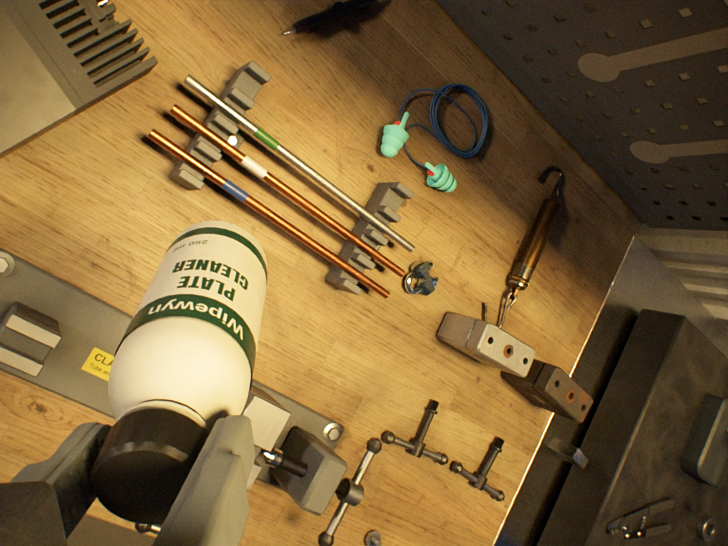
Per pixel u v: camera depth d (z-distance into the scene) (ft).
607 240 2.891
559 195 2.642
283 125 2.030
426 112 2.313
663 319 3.180
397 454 2.381
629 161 2.509
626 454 2.960
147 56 1.800
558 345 2.784
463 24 2.256
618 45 1.945
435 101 2.291
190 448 0.606
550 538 3.022
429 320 2.403
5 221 1.655
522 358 2.304
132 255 1.826
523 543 3.062
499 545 2.979
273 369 2.087
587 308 2.861
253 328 0.824
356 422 2.273
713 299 3.784
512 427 2.682
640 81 2.043
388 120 2.232
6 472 1.707
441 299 2.424
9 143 1.498
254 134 1.859
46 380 1.703
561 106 2.406
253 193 1.998
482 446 2.602
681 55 1.846
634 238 3.295
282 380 2.107
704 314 3.684
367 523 2.337
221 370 0.703
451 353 2.473
